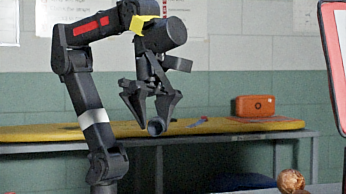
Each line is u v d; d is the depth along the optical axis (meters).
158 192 2.862
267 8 3.518
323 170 3.749
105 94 3.208
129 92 1.092
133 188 3.307
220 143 3.477
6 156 3.048
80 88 1.280
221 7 3.412
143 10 1.139
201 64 3.396
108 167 1.223
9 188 3.066
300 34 3.613
